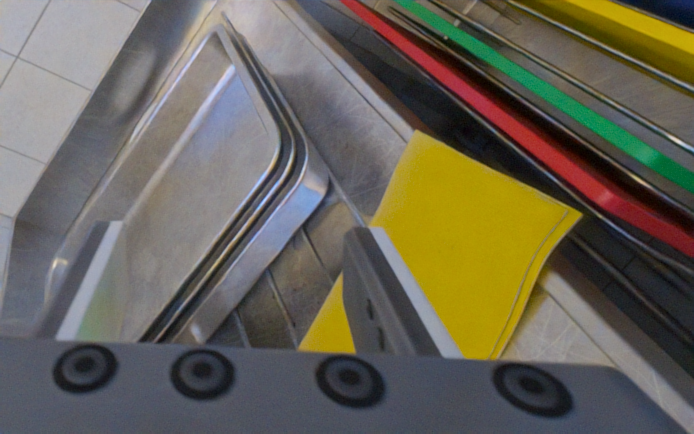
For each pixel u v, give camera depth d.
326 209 0.615
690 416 0.303
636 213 0.464
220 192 0.740
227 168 0.753
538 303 0.396
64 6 1.133
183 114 0.885
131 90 1.192
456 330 0.424
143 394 0.069
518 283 0.397
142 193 0.924
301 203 0.608
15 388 0.070
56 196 1.253
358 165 0.605
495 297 0.410
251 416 0.065
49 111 1.206
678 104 0.737
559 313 0.382
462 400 0.067
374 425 0.064
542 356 0.379
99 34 1.164
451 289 0.443
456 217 0.461
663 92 0.758
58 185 1.244
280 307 0.601
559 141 0.623
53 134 1.225
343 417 0.065
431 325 0.096
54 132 1.224
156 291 0.763
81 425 0.065
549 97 0.539
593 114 0.498
